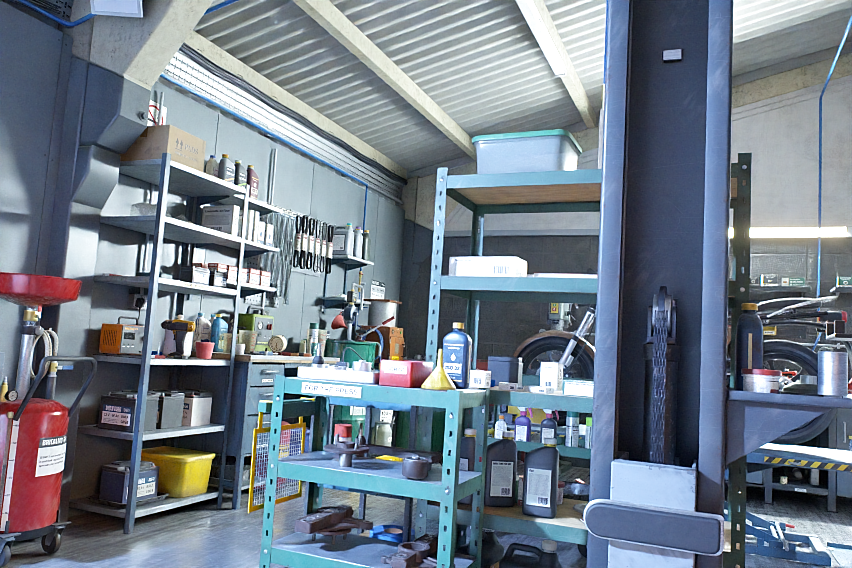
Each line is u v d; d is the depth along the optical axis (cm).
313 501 232.5
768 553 365.5
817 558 357.6
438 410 258.8
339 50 500.0
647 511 153.1
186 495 382.0
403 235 746.4
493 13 485.7
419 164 745.7
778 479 544.2
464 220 721.9
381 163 695.2
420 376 202.2
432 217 735.5
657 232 189.2
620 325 186.0
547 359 670.7
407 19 477.5
